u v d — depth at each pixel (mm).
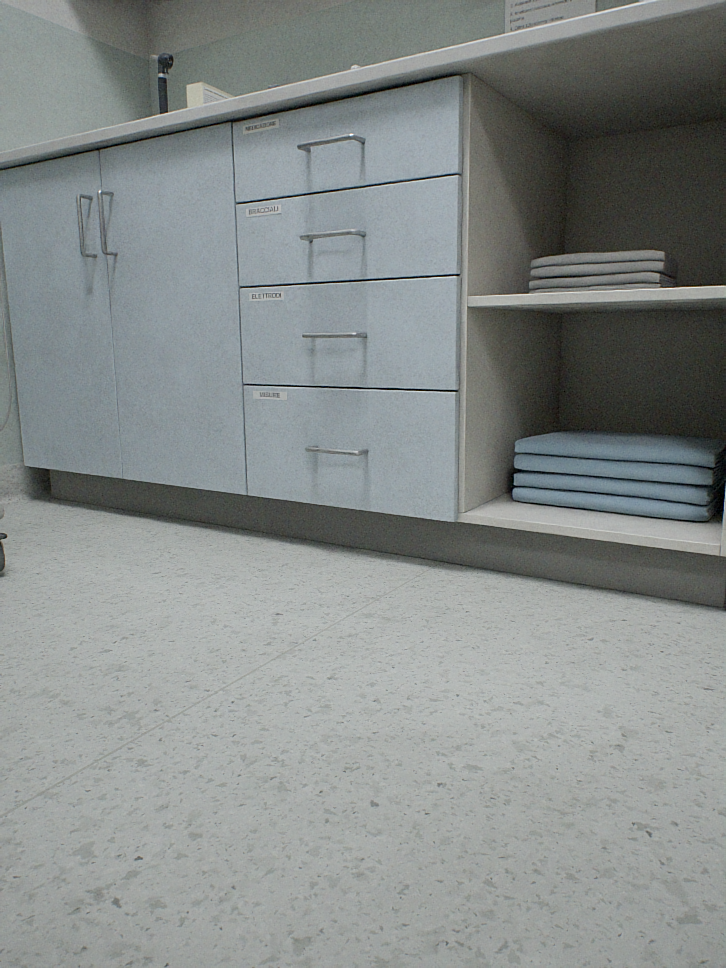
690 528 1250
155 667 1012
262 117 1441
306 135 1396
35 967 529
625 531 1235
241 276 1532
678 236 1599
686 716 868
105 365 1797
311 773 761
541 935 552
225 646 1079
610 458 1351
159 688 951
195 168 1549
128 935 556
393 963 529
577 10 1661
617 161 1638
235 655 1048
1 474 2048
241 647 1075
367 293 1383
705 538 1187
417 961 530
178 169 1574
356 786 738
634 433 1563
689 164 1565
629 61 1194
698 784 736
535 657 1031
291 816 693
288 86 1370
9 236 1909
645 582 1270
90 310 1793
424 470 1381
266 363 1536
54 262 1833
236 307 1553
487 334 1392
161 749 809
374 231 1354
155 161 1605
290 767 772
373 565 1457
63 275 1823
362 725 855
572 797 717
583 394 1762
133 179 1647
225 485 1653
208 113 1477
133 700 920
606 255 1315
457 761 780
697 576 1223
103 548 1596
